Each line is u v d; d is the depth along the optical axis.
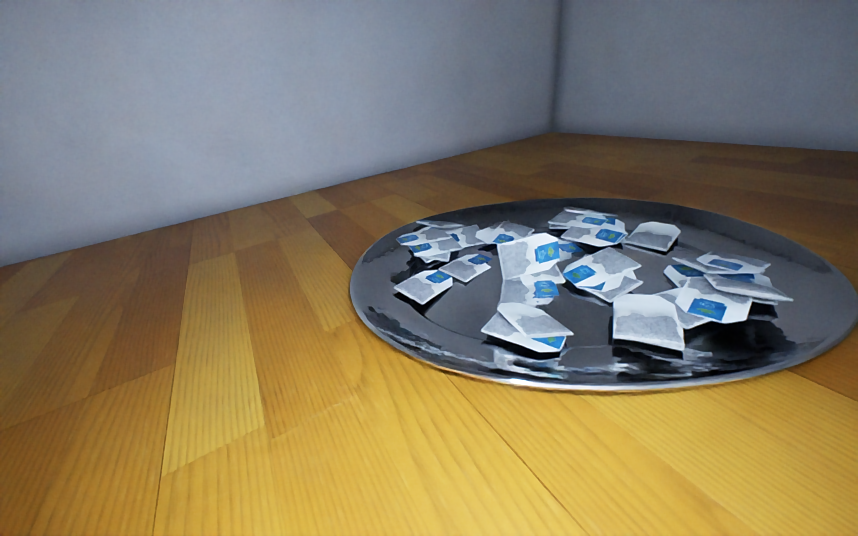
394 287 0.361
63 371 0.318
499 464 0.198
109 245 0.627
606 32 0.924
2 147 0.542
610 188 0.596
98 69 0.566
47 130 0.561
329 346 0.307
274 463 0.214
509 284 0.354
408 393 0.250
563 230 0.464
